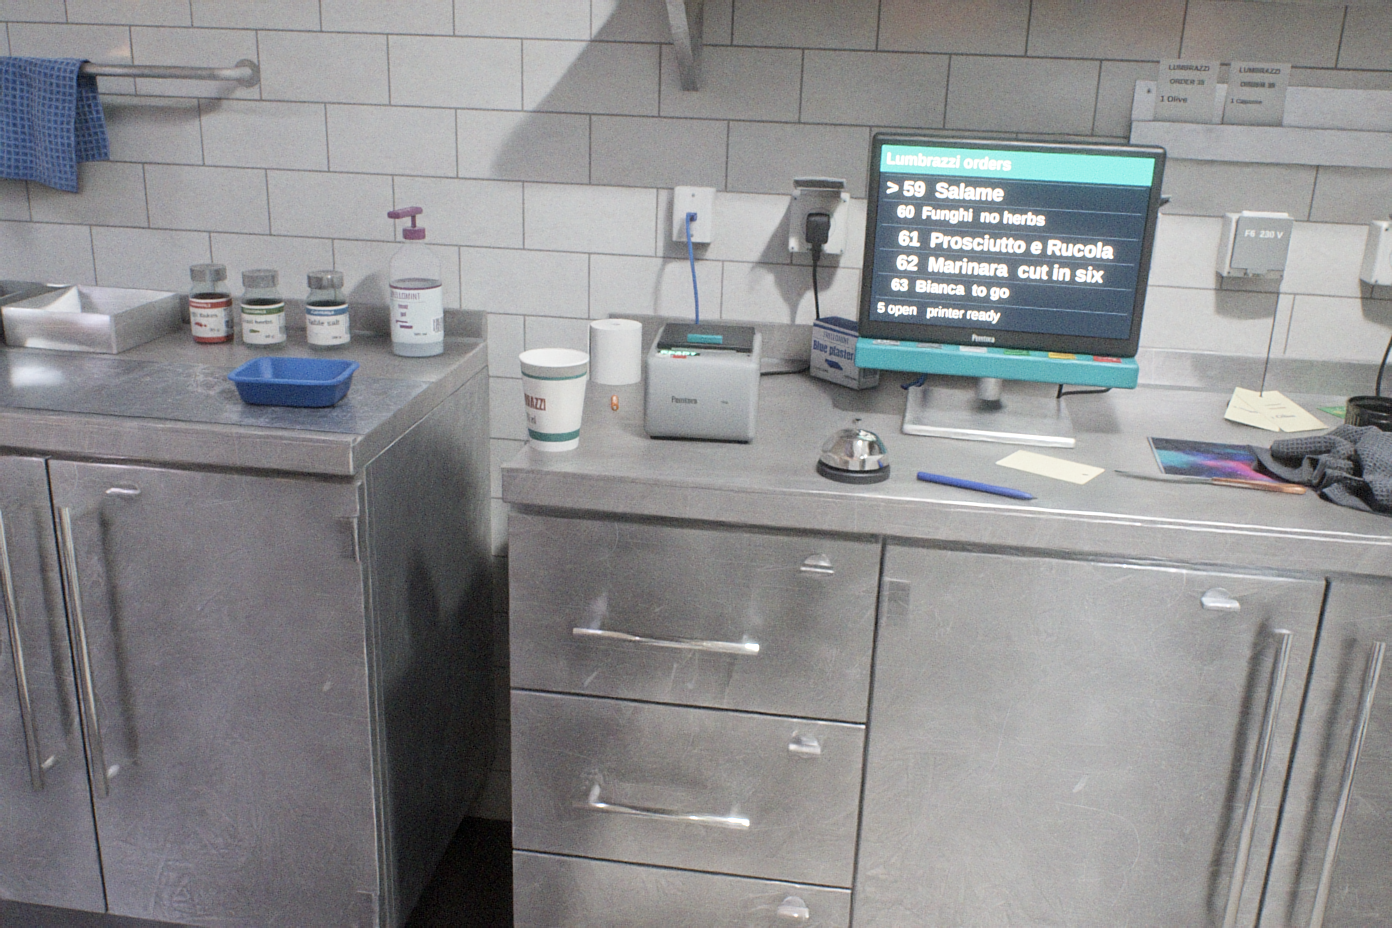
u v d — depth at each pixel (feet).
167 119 6.727
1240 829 4.798
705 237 6.408
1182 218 6.144
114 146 6.816
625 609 5.040
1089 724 4.904
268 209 6.799
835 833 5.215
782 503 4.752
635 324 6.129
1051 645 4.827
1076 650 4.819
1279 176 6.023
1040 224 5.347
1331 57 5.834
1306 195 6.031
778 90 6.234
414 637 6.041
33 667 5.745
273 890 5.937
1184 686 4.800
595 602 5.050
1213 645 4.734
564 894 5.504
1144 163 5.195
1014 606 4.800
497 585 7.293
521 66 6.377
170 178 6.825
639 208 6.511
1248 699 4.779
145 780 5.849
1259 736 4.670
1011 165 5.298
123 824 5.946
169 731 5.744
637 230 6.547
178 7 6.535
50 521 5.495
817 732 5.085
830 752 5.104
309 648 5.501
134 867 6.016
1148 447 5.421
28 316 6.338
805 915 5.283
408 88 6.492
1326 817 4.880
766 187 6.386
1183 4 5.856
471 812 7.800
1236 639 4.714
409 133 6.563
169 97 6.688
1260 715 4.792
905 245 5.482
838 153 6.284
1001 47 6.026
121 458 5.430
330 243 6.808
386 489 5.535
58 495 5.448
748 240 6.480
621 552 4.966
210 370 6.083
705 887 5.388
